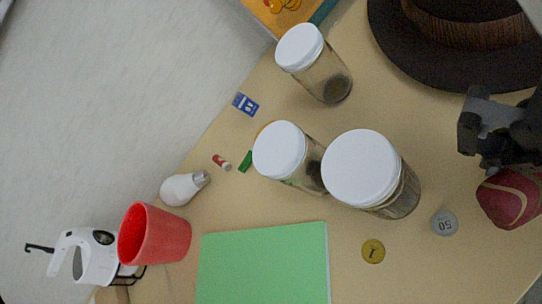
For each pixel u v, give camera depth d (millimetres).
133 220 466
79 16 359
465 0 224
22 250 501
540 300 654
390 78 335
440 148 268
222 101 556
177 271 461
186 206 514
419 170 274
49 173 455
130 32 406
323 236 305
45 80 378
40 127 409
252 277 345
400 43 340
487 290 199
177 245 436
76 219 533
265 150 274
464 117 140
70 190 494
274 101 462
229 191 451
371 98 342
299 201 355
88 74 407
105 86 430
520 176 173
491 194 183
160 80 471
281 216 364
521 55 237
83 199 518
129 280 554
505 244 203
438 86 273
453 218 236
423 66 306
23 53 343
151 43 431
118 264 470
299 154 252
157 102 490
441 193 252
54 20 344
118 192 551
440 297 220
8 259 492
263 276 335
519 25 221
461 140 162
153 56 444
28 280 546
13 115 376
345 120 356
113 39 399
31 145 415
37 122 402
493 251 207
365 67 366
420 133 287
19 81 358
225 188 460
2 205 434
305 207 346
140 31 413
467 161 247
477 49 261
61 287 608
